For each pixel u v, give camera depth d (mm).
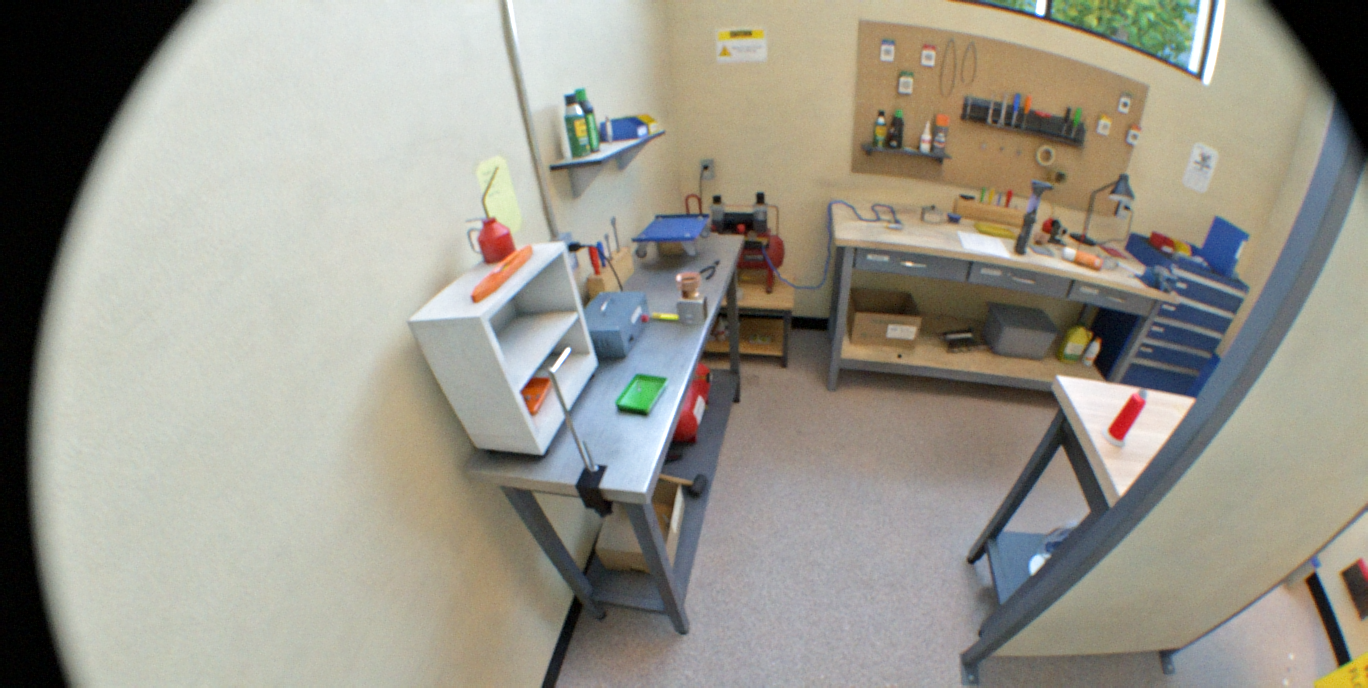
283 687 448
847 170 2077
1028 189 1892
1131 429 877
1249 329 387
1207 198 1542
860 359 2219
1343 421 378
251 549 423
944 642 1421
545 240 1126
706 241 1720
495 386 743
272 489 462
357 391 613
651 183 1847
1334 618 980
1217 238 1555
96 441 198
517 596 1160
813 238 2404
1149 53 1185
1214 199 1525
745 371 2566
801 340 2779
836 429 2199
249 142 316
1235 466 527
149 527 270
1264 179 1280
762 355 2674
